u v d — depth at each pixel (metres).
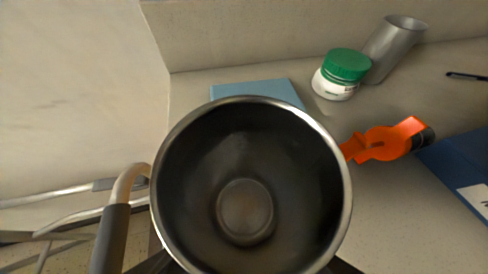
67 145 0.374
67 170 0.452
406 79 0.281
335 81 0.221
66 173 0.463
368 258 0.133
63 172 0.455
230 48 0.260
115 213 0.221
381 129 0.156
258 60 0.292
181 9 0.203
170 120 0.212
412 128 0.135
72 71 0.248
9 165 0.380
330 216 0.056
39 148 0.360
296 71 0.286
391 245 0.138
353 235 0.142
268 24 0.245
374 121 0.221
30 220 0.671
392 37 0.212
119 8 0.203
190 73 0.274
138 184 0.368
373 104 0.241
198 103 0.232
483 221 0.150
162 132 0.420
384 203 0.158
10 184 0.440
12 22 0.189
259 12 0.228
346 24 0.277
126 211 0.233
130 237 0.871
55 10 0.190
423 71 0.297
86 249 0.836
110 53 0.241
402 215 0.153
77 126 0.336
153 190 0.053
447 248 0.138
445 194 0.165
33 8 0.184
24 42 0.207
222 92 0.221
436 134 0.211
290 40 0.275
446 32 0.352
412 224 0.148
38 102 0.275
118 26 0.217
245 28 0.241
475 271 0.130
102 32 0.218
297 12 0.241
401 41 0.210
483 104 0.248
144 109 0.343
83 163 0.444
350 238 0.140
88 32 0.214
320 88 0.238
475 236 0.144
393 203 0.159
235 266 0.055
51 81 0.253
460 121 0.226
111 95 0.298
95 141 0.386
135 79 0.284
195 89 0.250
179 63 0.260
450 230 0.146
